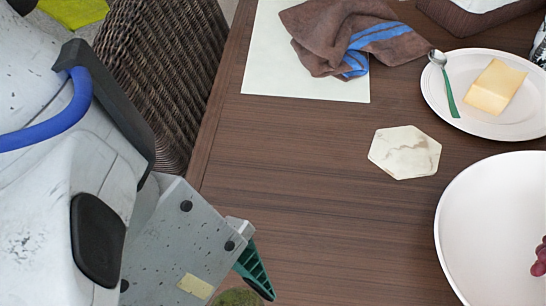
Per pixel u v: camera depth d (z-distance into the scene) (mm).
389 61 862
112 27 695
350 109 803
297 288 616
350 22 870
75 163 151
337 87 832
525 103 813
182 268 224
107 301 135
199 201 227
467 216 668
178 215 218
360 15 912
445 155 750
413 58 877
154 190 209
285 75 847
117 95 178
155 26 763
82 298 126
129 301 204
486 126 768
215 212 235
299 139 762
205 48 945
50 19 2055
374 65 868
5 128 142
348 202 694
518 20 957
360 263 638
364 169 730
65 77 160
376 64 870
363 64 835
